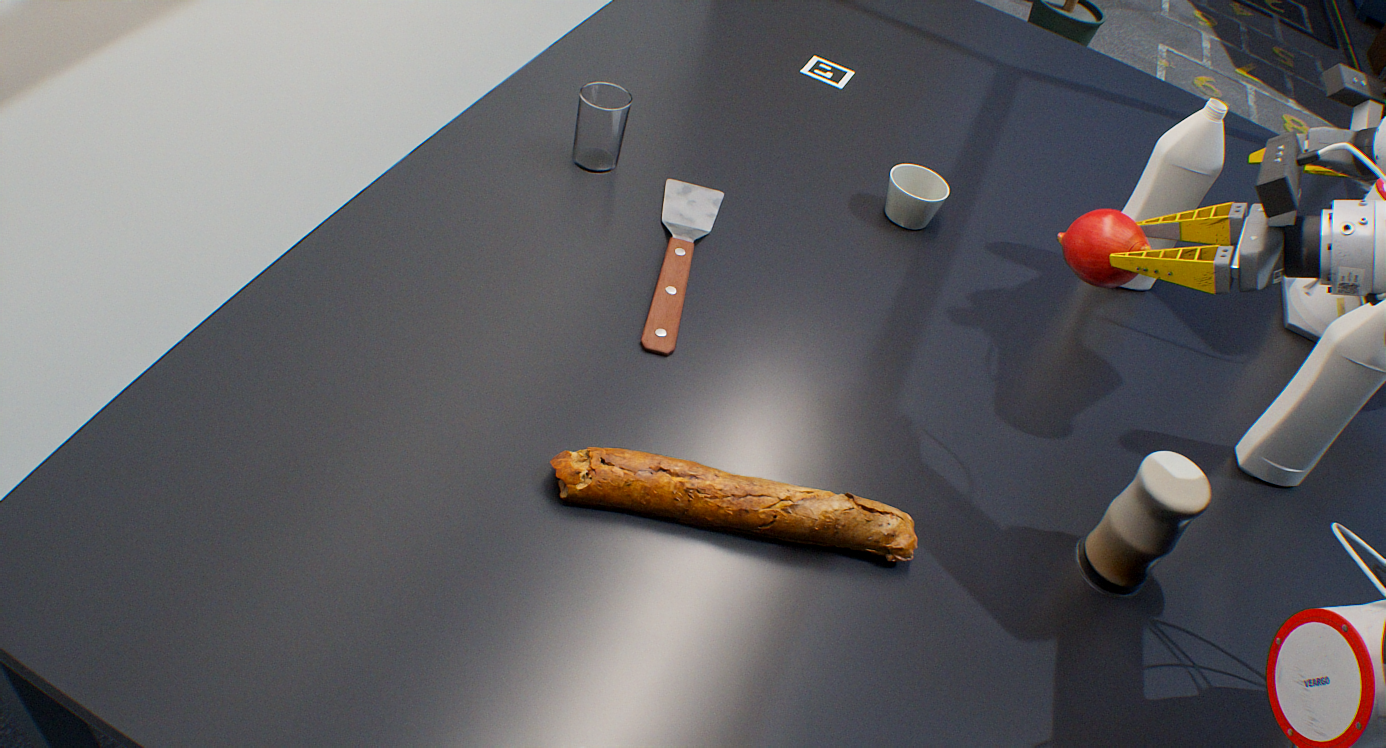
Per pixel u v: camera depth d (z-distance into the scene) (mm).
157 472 866
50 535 798
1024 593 974
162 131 825
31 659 723
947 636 922
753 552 944
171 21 776
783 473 1018
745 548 946
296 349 998
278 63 934
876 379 1140
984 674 901
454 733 767
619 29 1580
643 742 795
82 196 767
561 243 1191
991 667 907
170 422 905
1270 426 1120
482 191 1229
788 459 1032
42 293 767
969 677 896
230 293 1022
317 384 973
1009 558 1001
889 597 940
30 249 735
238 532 844
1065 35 3490
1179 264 827
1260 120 3769
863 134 1506
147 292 895
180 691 738
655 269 1192
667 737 802
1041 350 1239
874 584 947
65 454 855
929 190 1371
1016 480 1077
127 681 732
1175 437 1181
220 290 1003
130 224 836
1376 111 1004
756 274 1224
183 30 794
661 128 1403
